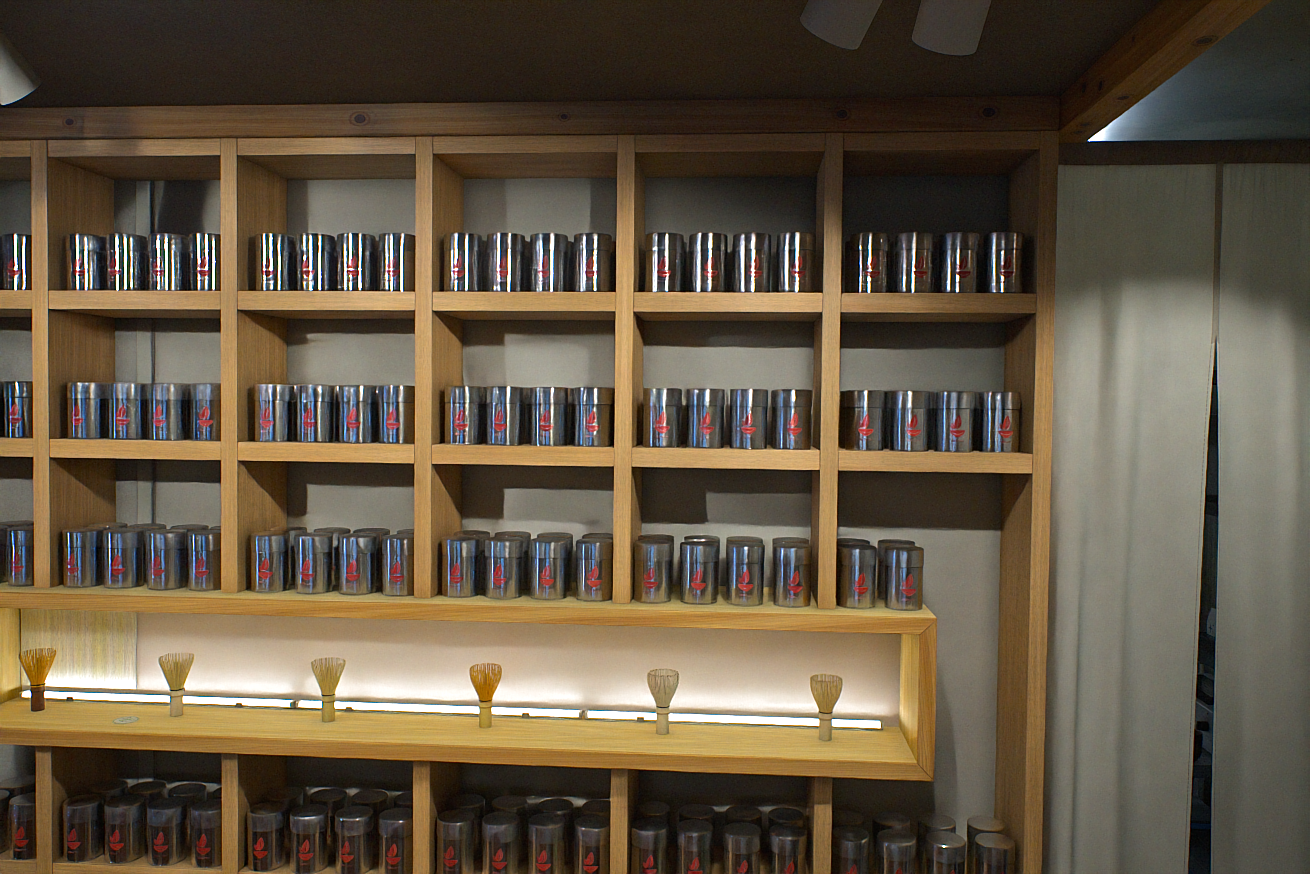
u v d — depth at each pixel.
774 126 1.770
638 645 1.976
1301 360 1.839
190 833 1.994
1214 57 1.534
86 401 1.905
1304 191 1.830
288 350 2.073
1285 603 1.836
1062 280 1.859
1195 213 1.846
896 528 1.988
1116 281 1.851
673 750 1.795
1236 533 1.875
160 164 1.938
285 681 2.034
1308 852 1.849
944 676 1.989
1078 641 1.874
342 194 2.054
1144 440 1.879
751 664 1.960
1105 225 1.861
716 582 1.840
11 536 1.920
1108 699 1.874
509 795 2.002
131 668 2.052
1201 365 1.846
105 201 2.058
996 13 1.373
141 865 1.919
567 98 1.780
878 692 1.943
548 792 2.059
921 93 1.728
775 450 1.795
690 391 1.822
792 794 2.020
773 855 1.835
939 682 1.990
